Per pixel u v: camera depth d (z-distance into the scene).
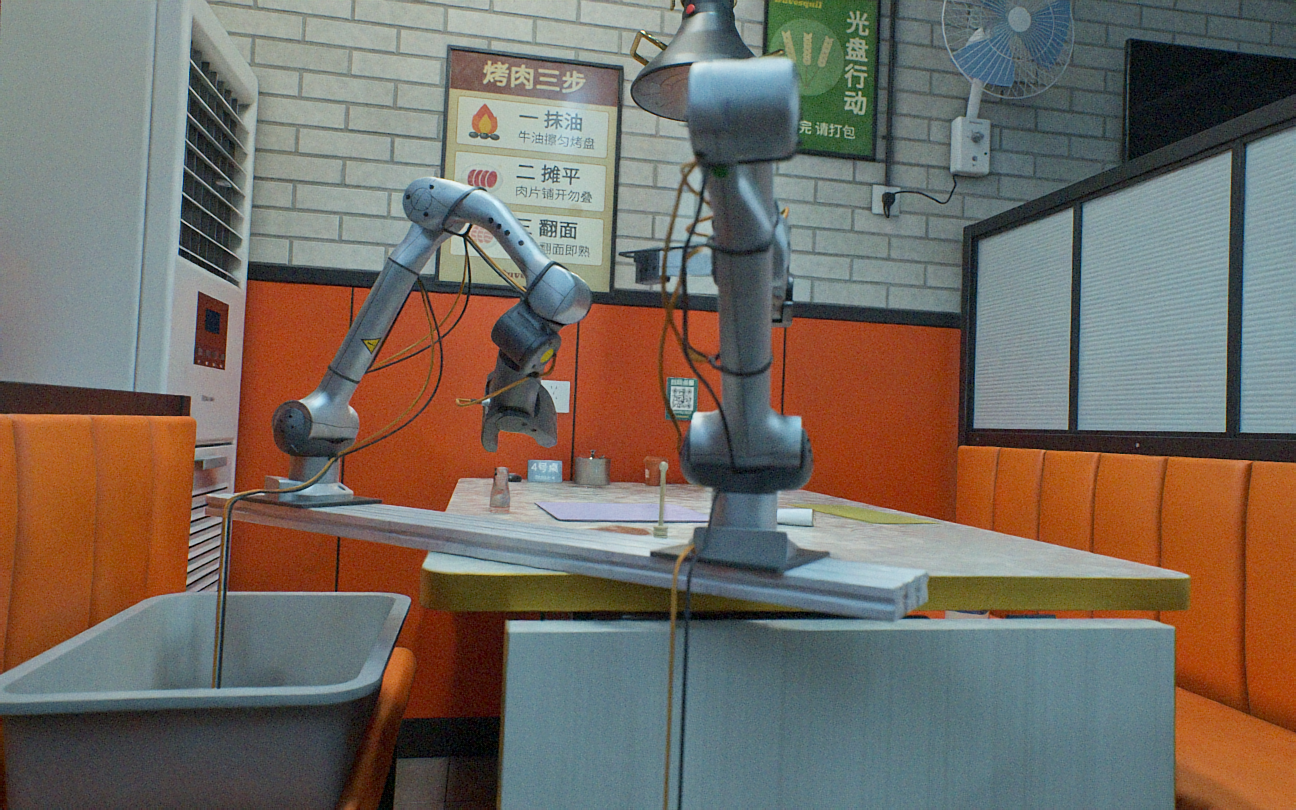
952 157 2.556
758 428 0.789
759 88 0.568
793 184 2.475
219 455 1.969
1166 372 1.772
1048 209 2.157
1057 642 0.923
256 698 0.867
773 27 2.473
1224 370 1.636
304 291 2.203
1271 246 1.553
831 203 2.497
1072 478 1.954
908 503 2.514
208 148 1.936
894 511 1.755
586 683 0.823
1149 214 1.840
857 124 2.515
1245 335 1.595
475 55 2.303
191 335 1.772
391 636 1.119
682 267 0.672
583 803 0.818
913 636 0.890
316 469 1.150
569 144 2.345
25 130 1.610
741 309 0.695
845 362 2.489
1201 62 2.676
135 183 1.643
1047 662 0.920
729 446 0.783
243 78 2.043
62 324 1.611
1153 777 0.940
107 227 1.631
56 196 1.616
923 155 2.559
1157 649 0.947
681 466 0.835
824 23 2.504
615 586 0.881
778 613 1.621
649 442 2.368
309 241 2.212
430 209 1.109
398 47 2.272
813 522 1.392
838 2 2.515
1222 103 2.686
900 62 2.554
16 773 0.853
